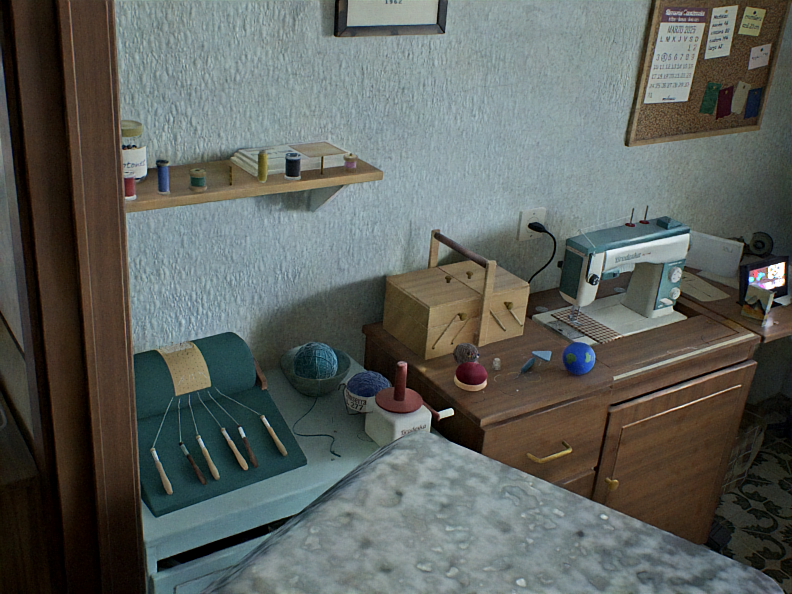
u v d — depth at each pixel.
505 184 2.188
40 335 1.135
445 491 1.227
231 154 1.755
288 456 1.667
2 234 1.255
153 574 1.527
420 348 1.957
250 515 1.628
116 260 1.141
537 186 2.251
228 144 1.743
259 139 1.775
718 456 2.326
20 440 1.332
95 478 1.239
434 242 2.079
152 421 1.627
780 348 3.257
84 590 1.316
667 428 2.133
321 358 1.864
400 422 1.689
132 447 1.266
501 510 1.199
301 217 1.902
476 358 1.929
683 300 2.394
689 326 2.251
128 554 1.335
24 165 1.043
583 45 2.150
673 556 1.141
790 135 2.767
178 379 1.648
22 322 1.169
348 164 1.729
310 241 1.938
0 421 1.372
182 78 1.641
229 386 1.710
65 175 1.063
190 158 1.711
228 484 1.588
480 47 1.984
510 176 2.187
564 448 1.943
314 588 1.043
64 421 1.190
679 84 2.377
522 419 1.823
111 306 1.162
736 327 2.265
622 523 1.193
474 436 1.802
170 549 1.557
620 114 2.314
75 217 1.079
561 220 2.349
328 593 1.038
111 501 1.281
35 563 1.329
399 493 1.216
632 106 2.322
